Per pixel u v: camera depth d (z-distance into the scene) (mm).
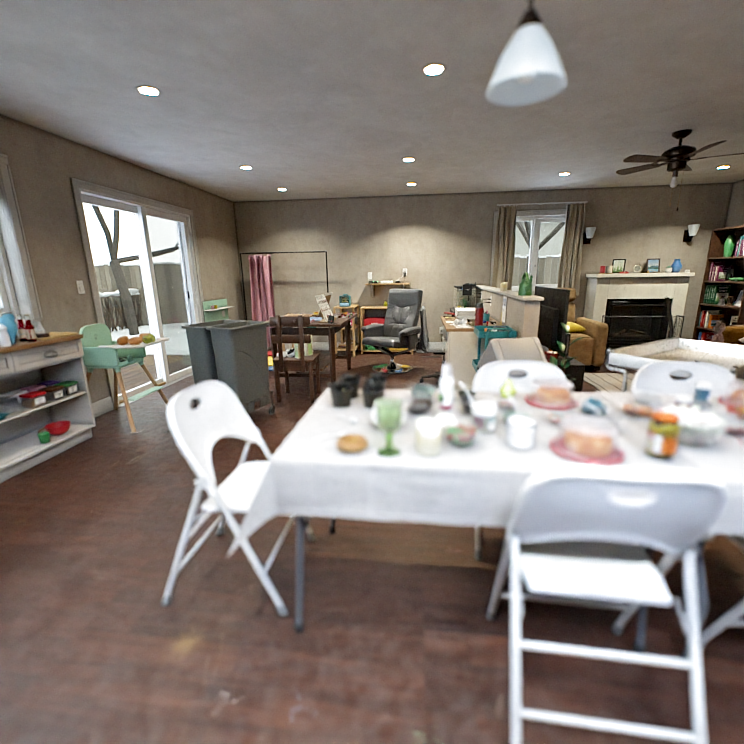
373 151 3904
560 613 1532
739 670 1304
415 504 1197
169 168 4403
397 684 1277
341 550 1899
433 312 6526
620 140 3689
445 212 6132
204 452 1538
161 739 1136
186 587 1688
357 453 1233
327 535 2010
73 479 2607
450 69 2345
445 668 1326
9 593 1671
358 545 1932
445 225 6178
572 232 5892
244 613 1554
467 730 1146
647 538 1005
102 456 2935
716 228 5759
